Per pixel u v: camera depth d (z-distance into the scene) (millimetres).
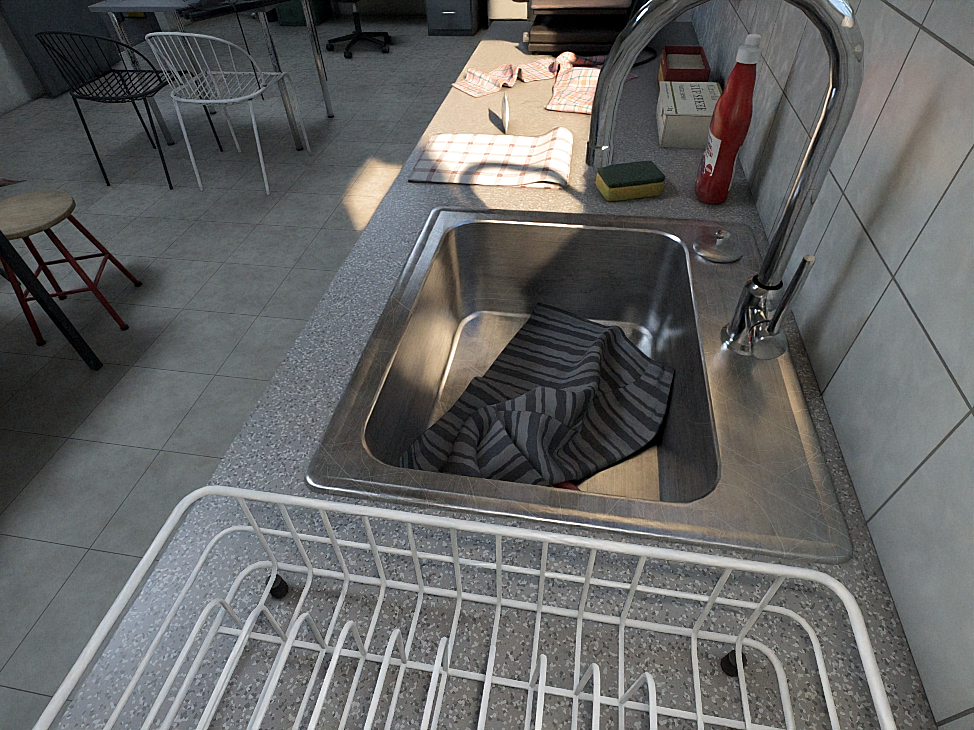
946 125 411
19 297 1942
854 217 535
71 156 3289
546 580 440
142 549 1450
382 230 832
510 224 834
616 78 448
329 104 3520
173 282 2317
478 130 1090
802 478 496
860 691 377
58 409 1820
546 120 1113
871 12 541
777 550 447
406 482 508
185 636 419
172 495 1565
